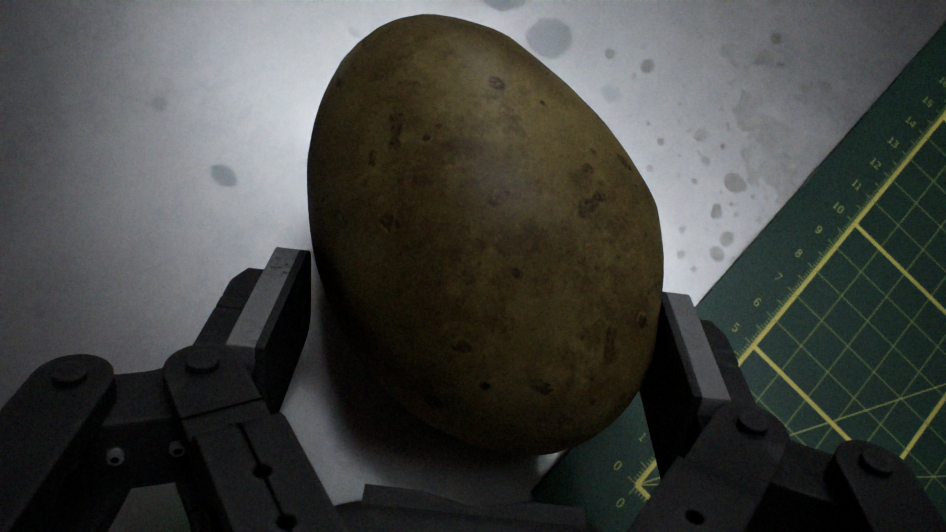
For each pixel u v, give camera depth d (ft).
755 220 0.717
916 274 0.721
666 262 0.692
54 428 0.349
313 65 0.680
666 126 0.724
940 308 0.717
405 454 0.617
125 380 0.407
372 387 0.625
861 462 0.390
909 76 0.772
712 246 0.704
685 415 0.439
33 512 0.318
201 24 0.672
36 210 0.614
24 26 0.646
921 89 0.771
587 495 0.624
